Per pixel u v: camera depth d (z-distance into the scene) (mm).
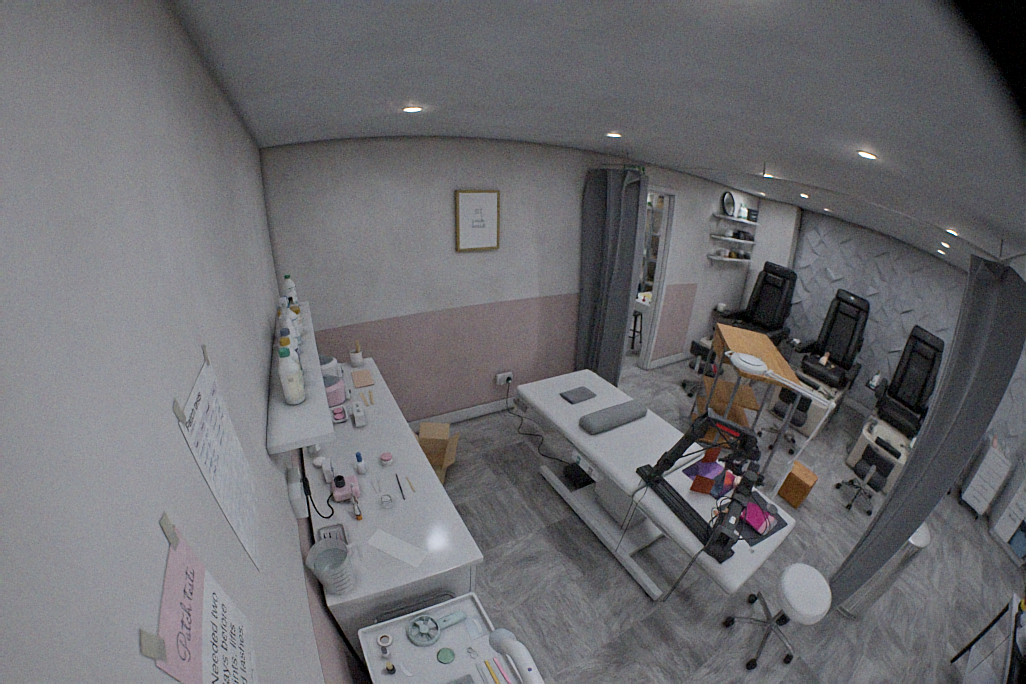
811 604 1023
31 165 112
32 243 129
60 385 162
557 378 2659
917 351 1854
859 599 1117
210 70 560
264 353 1176
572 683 1368
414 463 1493
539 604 1774
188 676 201
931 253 1581
